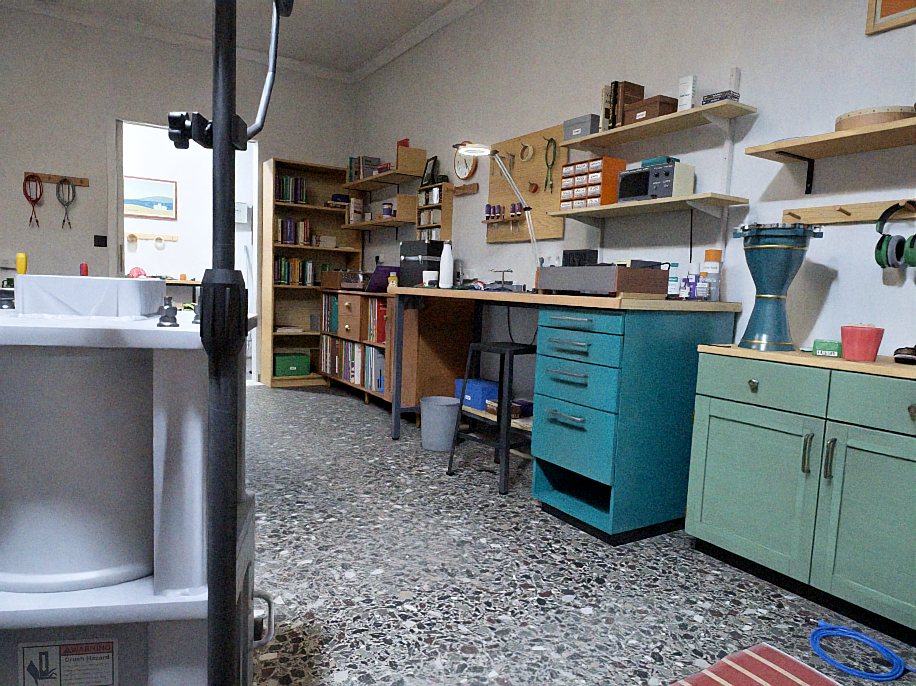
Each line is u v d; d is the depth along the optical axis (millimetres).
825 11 2184
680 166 2547
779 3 2323
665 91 2769
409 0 4148
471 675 1477
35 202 4497
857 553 1748
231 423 553
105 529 842
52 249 4627
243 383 1159
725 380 2081
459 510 2561
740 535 2053
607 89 2833
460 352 4015
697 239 2641
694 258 2656
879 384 1686
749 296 2445
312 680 1434
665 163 2567
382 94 5227
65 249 4669
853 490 1754
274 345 5546
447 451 3467
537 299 2460
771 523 1961
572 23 3266
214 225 534
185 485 815
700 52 2614
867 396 1712
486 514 2528
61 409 806
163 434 803
